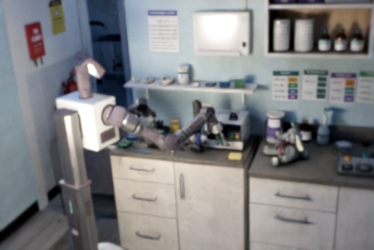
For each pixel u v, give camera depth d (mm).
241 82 3021
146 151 3063
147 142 3137
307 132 3029
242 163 2848
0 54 3589
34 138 4042
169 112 3421
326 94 3001
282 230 2831
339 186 2584
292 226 2798
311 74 2985
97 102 2545
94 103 2530
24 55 3858
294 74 3019
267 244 2902
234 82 3026
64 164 2631
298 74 3011
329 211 2685
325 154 2881
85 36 4734
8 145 3754
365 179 2563
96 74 2570
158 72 3331
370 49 2632
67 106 2611
